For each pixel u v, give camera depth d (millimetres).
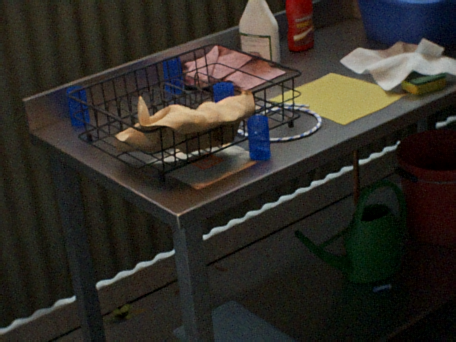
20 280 2881
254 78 2466
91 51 2811
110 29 2832
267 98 2358
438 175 2722
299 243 2935
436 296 2624
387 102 2277
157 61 2285
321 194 3604
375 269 2696
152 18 2916
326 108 2273
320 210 3655
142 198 1965
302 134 2142
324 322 2566
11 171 2768
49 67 2733
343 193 3681
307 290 2708
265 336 2517
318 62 2548
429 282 2688
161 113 1998
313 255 2868
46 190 2851
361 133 2144
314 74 2474
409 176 2755
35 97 2279
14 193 2797
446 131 2944
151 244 3164
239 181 1984
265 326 2557
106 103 2415
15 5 2603
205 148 2063
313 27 2779
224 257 3415
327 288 2708
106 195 3008
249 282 2768
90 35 2790
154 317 2650
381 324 2535
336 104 2291
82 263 2438
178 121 1913
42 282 2937
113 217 3050
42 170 2822
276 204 3476
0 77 2643
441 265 2759
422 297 2627
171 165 2021
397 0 2485
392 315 2566
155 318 2646
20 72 2686
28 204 2820
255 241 3494
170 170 2000
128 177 2041
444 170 2984
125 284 3141
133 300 3184
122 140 2010
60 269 2971
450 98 2311
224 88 2150
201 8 3005
